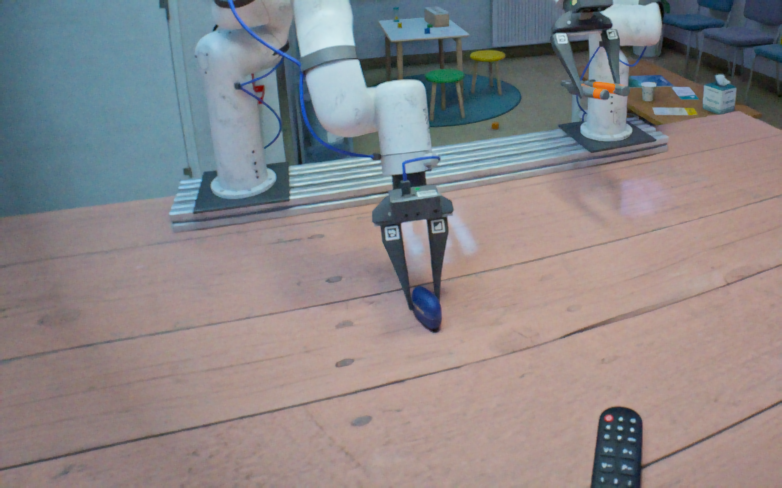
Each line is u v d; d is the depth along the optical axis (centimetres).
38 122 213.9
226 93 101.1
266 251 96.3
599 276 93.4
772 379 70.3
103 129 225.3
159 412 61.1
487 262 96.7
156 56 228.5
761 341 77.5
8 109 208.1
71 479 51.5
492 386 69.7
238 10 96.8
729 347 76.6
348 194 112.2
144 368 67.5
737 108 287.0
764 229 107.3
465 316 82.9
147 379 65.8
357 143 348.0
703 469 57.6
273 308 81.8
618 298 87.8
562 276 93.3
